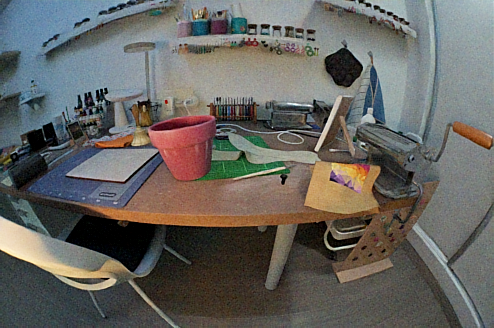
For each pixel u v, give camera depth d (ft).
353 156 1.708
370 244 2.247
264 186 1.188
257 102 3.014
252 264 2.949
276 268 2.025
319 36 2.448
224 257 3.078
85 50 2.106
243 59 2.637
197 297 2.250
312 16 2.255
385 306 1.769
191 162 1.126
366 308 1.851
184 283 2.470
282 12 2.228
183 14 2.137
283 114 2.857
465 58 1.170
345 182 1.027
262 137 2.181
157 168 1.384
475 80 1.138
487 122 1.103
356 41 2.458
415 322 1.215
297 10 2.203
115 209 0.881
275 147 1.870
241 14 2.125
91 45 2.089
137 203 0.957
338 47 2.540
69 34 1.603
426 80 2.196
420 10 1.511
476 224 1.264
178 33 2.115
